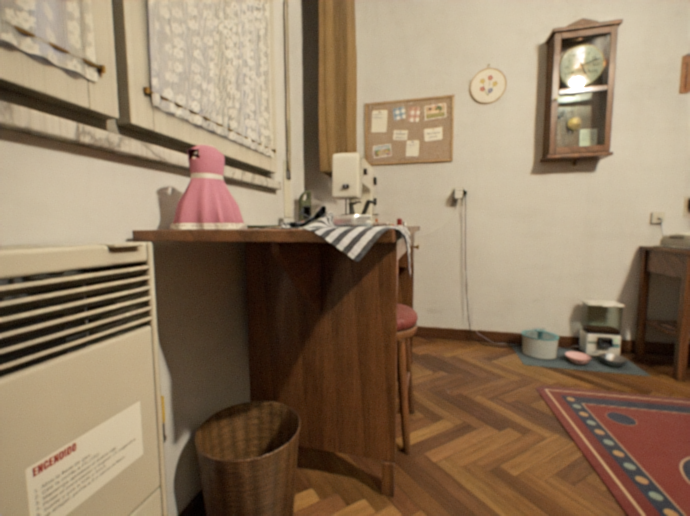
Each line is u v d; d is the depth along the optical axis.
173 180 0.782
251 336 1.036
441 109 2.168
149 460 0.532
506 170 2.116
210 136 0.869
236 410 0.929
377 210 2.344
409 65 2.206
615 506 0.922
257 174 1.183
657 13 1.856
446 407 1.430
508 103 2.080
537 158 2.067
